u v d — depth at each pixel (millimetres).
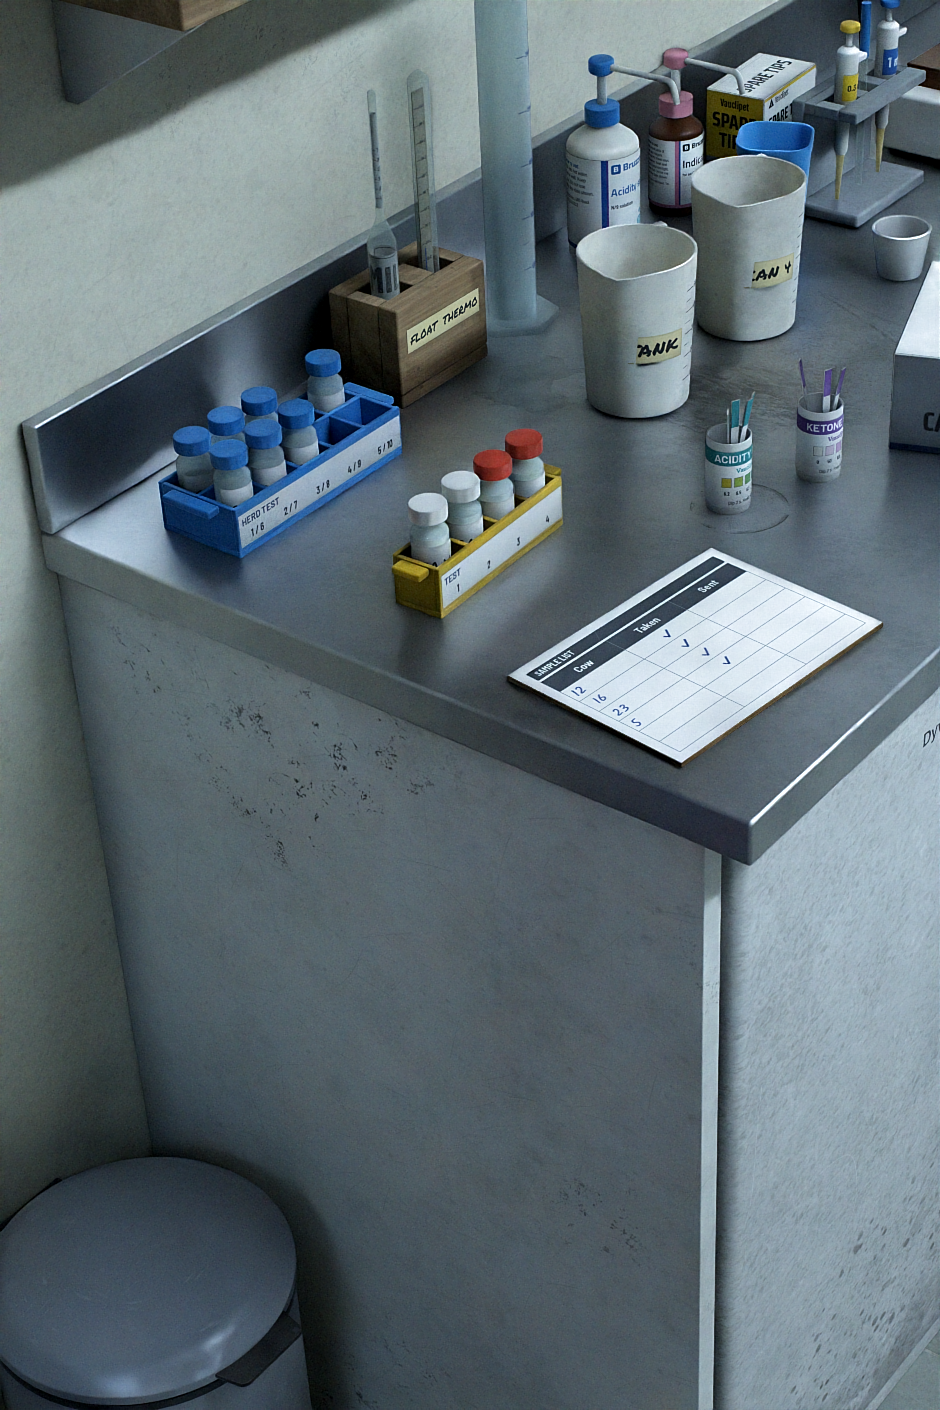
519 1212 1910
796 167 2014
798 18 2439
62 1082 2098
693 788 1557
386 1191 2015
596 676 1654
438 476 1887
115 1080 2156
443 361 1995
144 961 2078
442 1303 2045
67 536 1841
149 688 1878
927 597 1721
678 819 1565
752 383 1984
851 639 1676
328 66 1940
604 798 1599
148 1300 1915
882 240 2097
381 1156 1994
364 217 2036
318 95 1942
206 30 1820
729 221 1970
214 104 1853
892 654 1666
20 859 1961
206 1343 1896
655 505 1838
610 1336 1914
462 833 1726
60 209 1764
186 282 1893
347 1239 2091
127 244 1829
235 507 1785
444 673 1673
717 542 1792
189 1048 2101
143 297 1861
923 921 1912
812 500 1833
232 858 1920
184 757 1894
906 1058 1981
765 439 1910
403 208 2073
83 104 1748
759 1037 1735
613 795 1592
